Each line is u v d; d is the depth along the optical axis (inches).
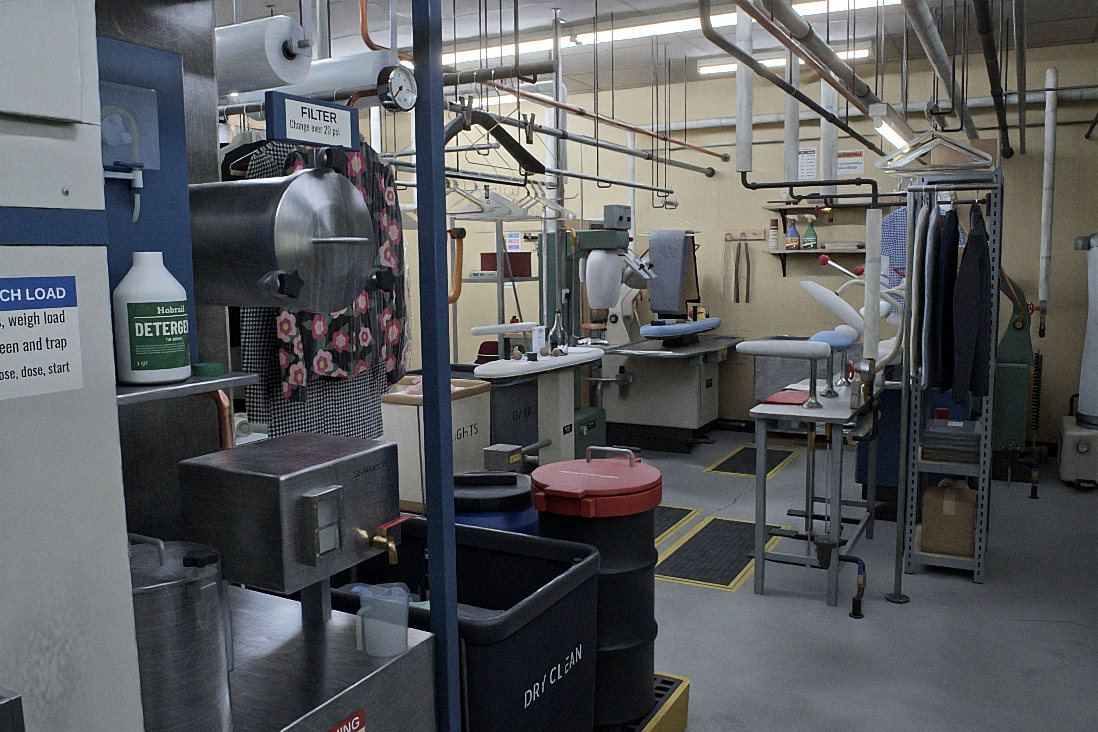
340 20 204.42
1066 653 123.26
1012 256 244.65
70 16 37.77
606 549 93.04
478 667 69.94
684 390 254.26
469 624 69.38
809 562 143.92
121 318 45.54
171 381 46.49
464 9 197.60
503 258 226.59
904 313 139.50
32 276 37.54
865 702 111.25
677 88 285.16
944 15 204.69
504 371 167.48
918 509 173.22
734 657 124.93
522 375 172.45
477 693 70.29
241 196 55.97
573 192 306.83
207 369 49.67
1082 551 165.92
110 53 46.96
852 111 252.77
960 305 125.11
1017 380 215.57
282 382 78.46
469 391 186.85
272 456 60.52
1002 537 175.50
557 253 213.13
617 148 217.82
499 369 167.30
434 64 62.32
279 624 68.84
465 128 71.07
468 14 201.83
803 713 108.93
